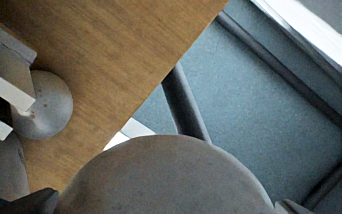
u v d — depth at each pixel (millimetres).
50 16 341
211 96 1294
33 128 326
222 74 1276
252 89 1321
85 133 386
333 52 1020
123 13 355
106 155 94
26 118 322
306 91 1319
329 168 1517
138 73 377
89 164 95
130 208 83
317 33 956
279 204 106
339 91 1406
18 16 335
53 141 381
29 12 336
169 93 653
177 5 364
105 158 93
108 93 377
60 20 344
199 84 1269
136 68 375
